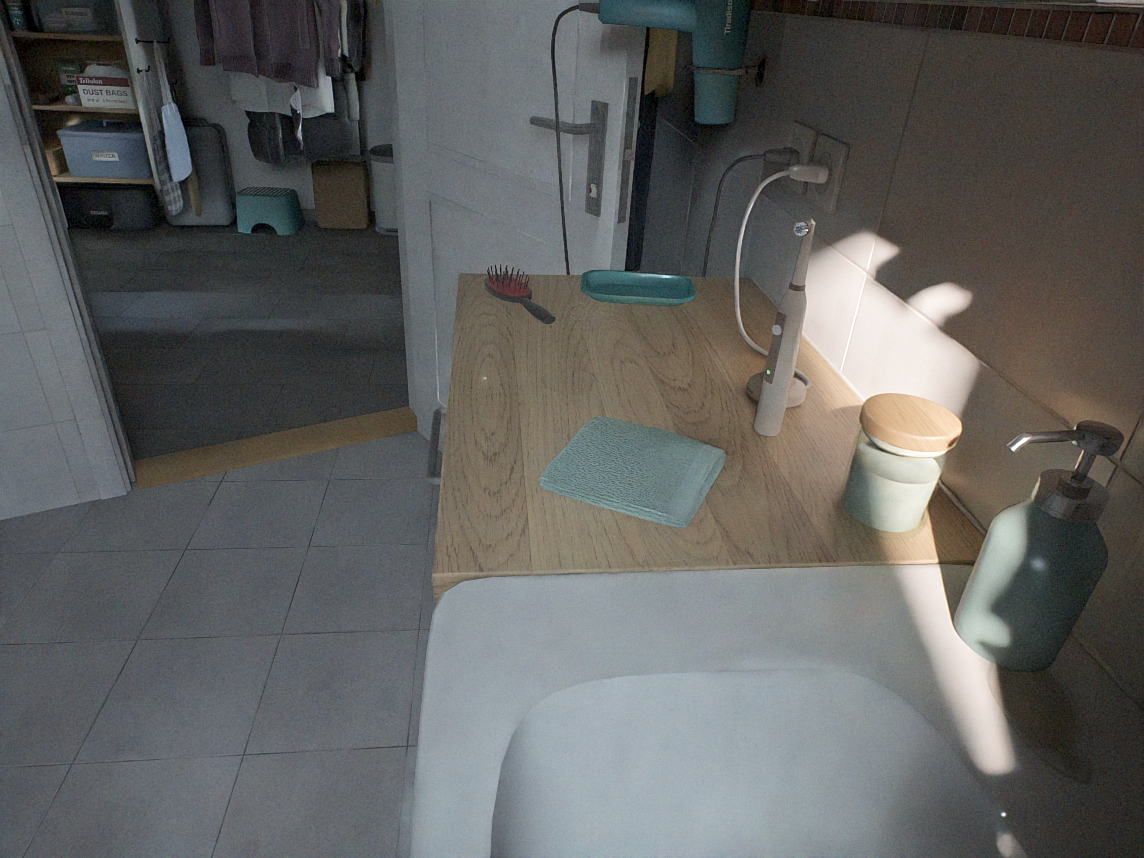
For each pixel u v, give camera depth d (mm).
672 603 563
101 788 1323
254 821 1286
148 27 3298
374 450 2313
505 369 891
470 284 1136
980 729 478
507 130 1581
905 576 603
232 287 3437
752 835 539
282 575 1813
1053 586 479
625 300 1088
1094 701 502
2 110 1556
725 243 1371
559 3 1352
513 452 734
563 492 673
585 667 506
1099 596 537
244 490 2102
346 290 3478
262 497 2078
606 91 1322
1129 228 510
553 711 495
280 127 3538
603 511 658
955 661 527
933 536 651
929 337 741
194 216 4083
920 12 753
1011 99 624
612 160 1358
